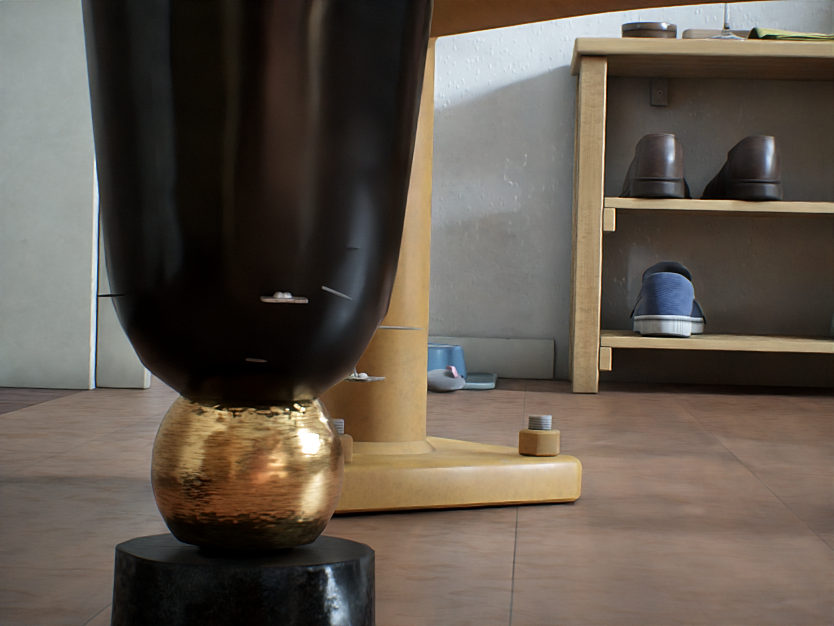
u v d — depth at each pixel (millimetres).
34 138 2447
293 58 744
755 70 2757
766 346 2606
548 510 1368
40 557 1101
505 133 2922
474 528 1266
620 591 1035
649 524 1307
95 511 1303
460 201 2928
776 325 2907
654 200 2610
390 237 787
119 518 1271
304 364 774
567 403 2429
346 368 792
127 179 766
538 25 2916
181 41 744
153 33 749
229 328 758
